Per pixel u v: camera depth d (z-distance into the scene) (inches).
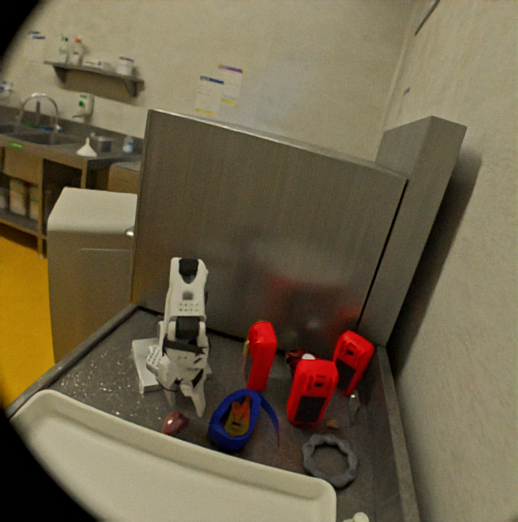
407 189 25.26
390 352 33.35
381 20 87.81
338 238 26.97
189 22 92.08
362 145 97.90
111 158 87.85
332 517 15.40
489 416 14.93
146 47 95.02
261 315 29.63
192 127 25.52
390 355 33.07
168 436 17.38
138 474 15.98
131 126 102.33
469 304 20.43
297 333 29.81
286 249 27.65
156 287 29.85
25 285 75.42
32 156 81.11
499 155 21.50
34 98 102.22
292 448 20.87
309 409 22.57
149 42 94.53
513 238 17.50
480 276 20.04
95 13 92.84
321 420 23.90
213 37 92.85
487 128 24.42
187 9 91.03
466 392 17.67
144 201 27.61
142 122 101.68
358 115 95.65
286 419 23.15
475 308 19.55
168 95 98.67
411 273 27.08
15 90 101.86
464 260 22.85
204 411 21.78
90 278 47.84
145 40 94.43
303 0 88.05
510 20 23.80
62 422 17.00
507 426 13.40
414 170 24.81
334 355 27.53
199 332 18.34
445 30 46.23
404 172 27.56
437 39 50.48
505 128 21.45
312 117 96.96
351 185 25.68
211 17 91.25
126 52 95.85
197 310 19.02
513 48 22.49
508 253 17.62
